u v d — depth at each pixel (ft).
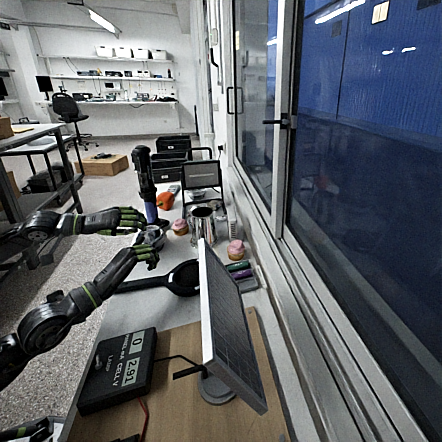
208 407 1.341
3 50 15.418
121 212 2.292
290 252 2.254
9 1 13.988
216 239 2.809
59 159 13.954
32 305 4.951
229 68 4.205
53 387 3.649
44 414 3.354
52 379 3.745
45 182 8.480
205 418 1.297
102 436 1.221
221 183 3.512
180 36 18.333
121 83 17.951
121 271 1.655
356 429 1.184
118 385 1.335
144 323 1.838
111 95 16.863
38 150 7.995
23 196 6.622
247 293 2.126
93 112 18.173
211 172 3.223
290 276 1.983
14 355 1.255
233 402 1.365
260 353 1.616
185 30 17.155
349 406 1.257
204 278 1.225
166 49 18.324
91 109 18.068
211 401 1.346
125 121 19.068
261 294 2.120
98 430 1.241
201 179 3.210
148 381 1.375
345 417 1.226
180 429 1.253
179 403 1.354
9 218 5.338
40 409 3.403
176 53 18.626
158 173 10.925
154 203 2.843
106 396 1.293
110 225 2.171
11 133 5.801
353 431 1.177
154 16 17.399
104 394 1.295
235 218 2.683
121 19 16.851
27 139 5.986
